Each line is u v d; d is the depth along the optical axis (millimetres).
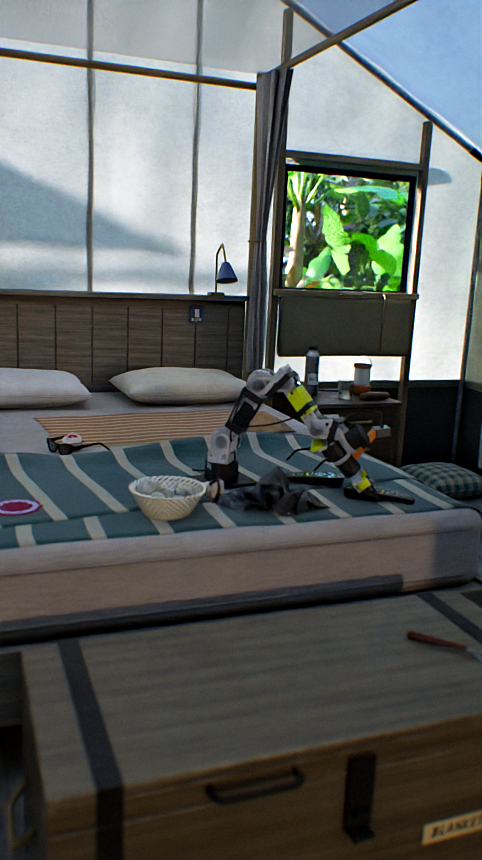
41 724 1208
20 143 3323
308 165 3810
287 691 1334
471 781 1327
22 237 3411
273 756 1161
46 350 3451
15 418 2902
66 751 1145
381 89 3853
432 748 1276
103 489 2066
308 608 1886
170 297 3559
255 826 1179
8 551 1628
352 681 1376
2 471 2186
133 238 3589
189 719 1239
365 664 1437
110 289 3600
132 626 1758
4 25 2883
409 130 3966
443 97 3790
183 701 1289
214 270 3756
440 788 1304
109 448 2524
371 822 1264
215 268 3649
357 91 3814
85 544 1686
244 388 2065
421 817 1303
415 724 1255
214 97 3565
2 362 3395
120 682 1337
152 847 1119
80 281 3537
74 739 1174
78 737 1180
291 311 3864
